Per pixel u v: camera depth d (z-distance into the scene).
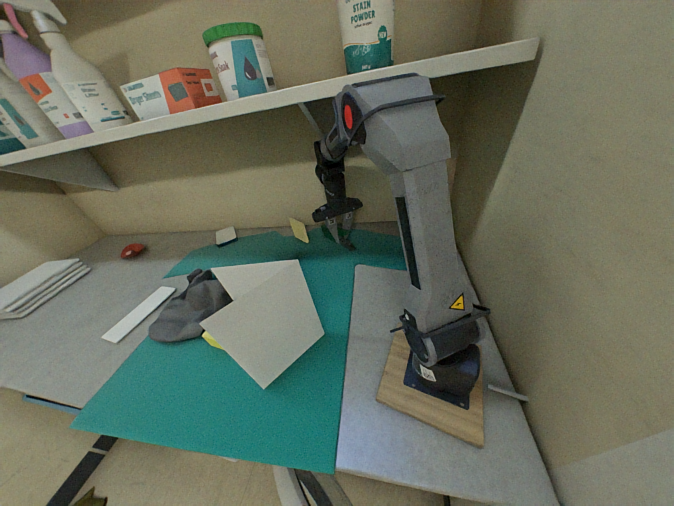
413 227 0.216
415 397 0.327
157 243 0.942
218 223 0.936
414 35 0.476
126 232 1.084
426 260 0.224
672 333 0.144
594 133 0.199
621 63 0.173
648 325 0.159
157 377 0.431
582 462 0.216
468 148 0.527
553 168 0.253
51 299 0.723
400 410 0.320
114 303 0.650
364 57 0.370
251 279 0.356
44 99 0.517
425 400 0.322
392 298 0.501
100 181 0.843
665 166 0.147
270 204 0.827
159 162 0.793
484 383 0.338
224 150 0.722
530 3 0.282
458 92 0.525
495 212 0.398
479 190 0.468
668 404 0.146
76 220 1.015
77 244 1.017
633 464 0.168
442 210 0.214
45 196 0.920
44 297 0.712
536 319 0.288
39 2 0.411
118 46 0.582
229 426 0.343
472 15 0.442
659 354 0.152
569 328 0.233
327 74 0.547
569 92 0.226
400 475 0.273
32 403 0.870
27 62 0.474
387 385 0.346
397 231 0.718
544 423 0.273
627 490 0.172
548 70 0.255
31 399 0.805
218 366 0.431
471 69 0.283
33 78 0.491
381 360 0.393
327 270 0.613
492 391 0.328
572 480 0.228
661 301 0.151
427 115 0.201
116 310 0.623
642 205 0.162
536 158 0.282
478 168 0.470
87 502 0.934
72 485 0.968
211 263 0.739
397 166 0.203
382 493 0.847
